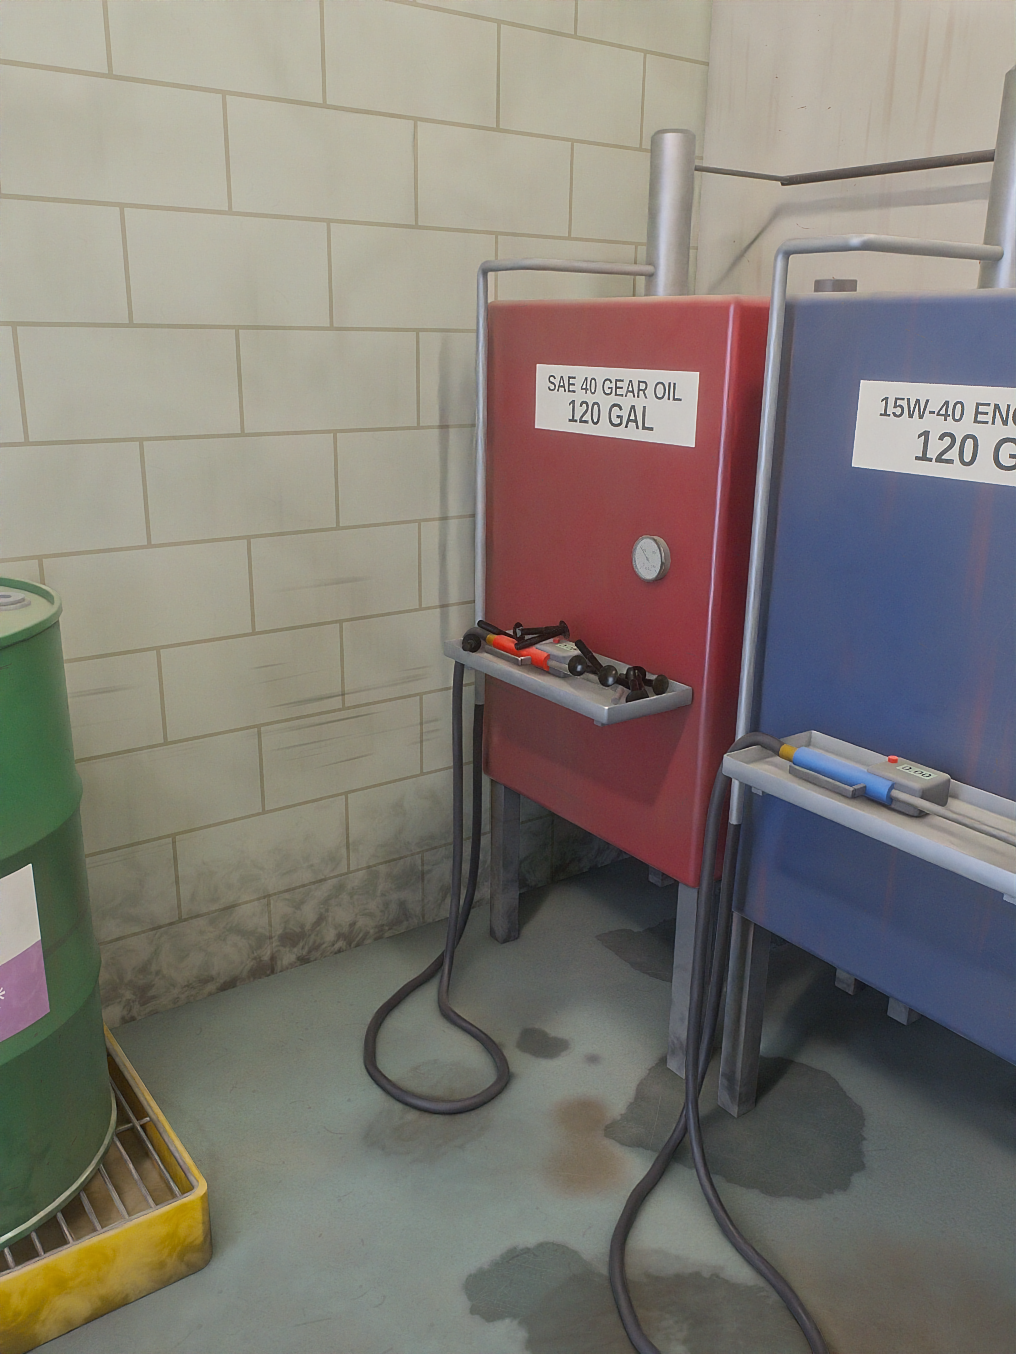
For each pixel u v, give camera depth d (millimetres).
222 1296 1706
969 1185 1952
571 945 2699
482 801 2792
